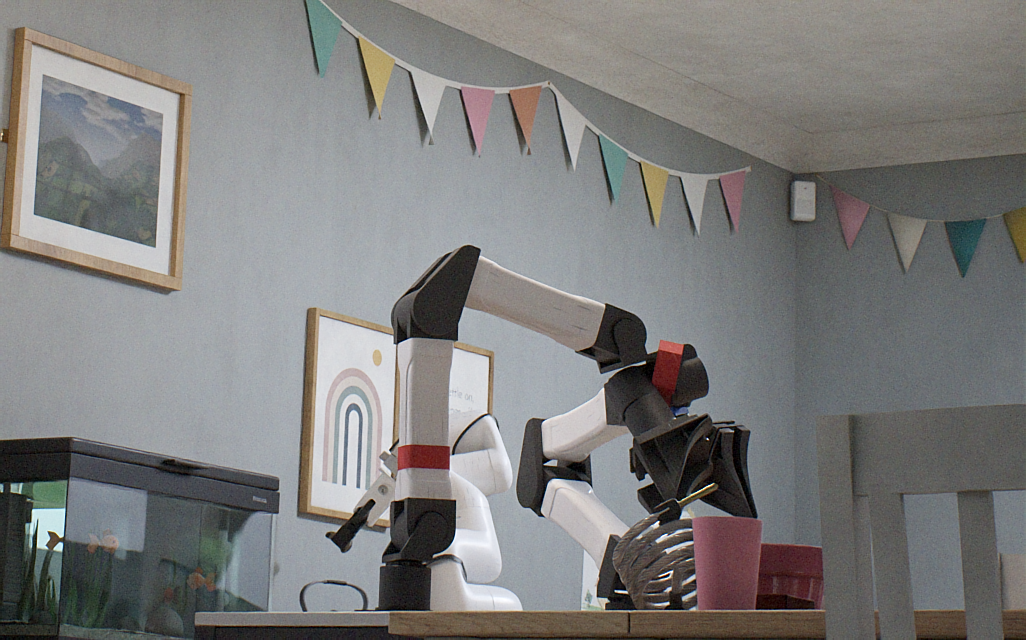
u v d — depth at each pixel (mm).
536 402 7163
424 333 3727
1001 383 7938
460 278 3745
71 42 5902
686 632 3107
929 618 2962
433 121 6913
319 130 6558
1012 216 8022
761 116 8135
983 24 7166
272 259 6363
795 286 8346
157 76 6071
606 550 4106
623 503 7443
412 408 3711
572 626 3183
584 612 3180
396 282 6735
